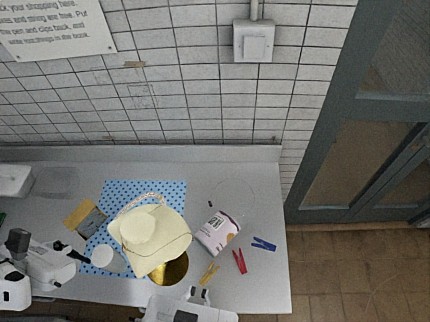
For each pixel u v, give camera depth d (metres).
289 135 0.811
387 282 1.356
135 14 0.497
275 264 0.684
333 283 1.382
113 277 0.680
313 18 0.488
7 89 0.674
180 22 0.513
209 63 0.600
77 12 0.486
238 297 0.638
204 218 0.779
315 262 1.463
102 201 0.827
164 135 0.837
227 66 0.606
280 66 0.597
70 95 0.693
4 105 0.730
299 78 0.622
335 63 0.576
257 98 0.688
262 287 0.650
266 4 0.472
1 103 0.723
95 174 0.896
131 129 0.817
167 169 0.893
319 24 0.498
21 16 0.493
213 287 0.657
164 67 0.613
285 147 0.864
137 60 0.596
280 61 0.585
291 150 0.877
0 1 0.470
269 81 0.637
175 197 0.825
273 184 0.836
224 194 0.824
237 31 0.484
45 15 0.490
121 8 0.486
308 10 0.475
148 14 0.498
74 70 0.619
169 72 0.626
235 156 0.866
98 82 0.654
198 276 0.676
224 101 0.703
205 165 0.895
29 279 0.424
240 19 0.497
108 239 0.747
